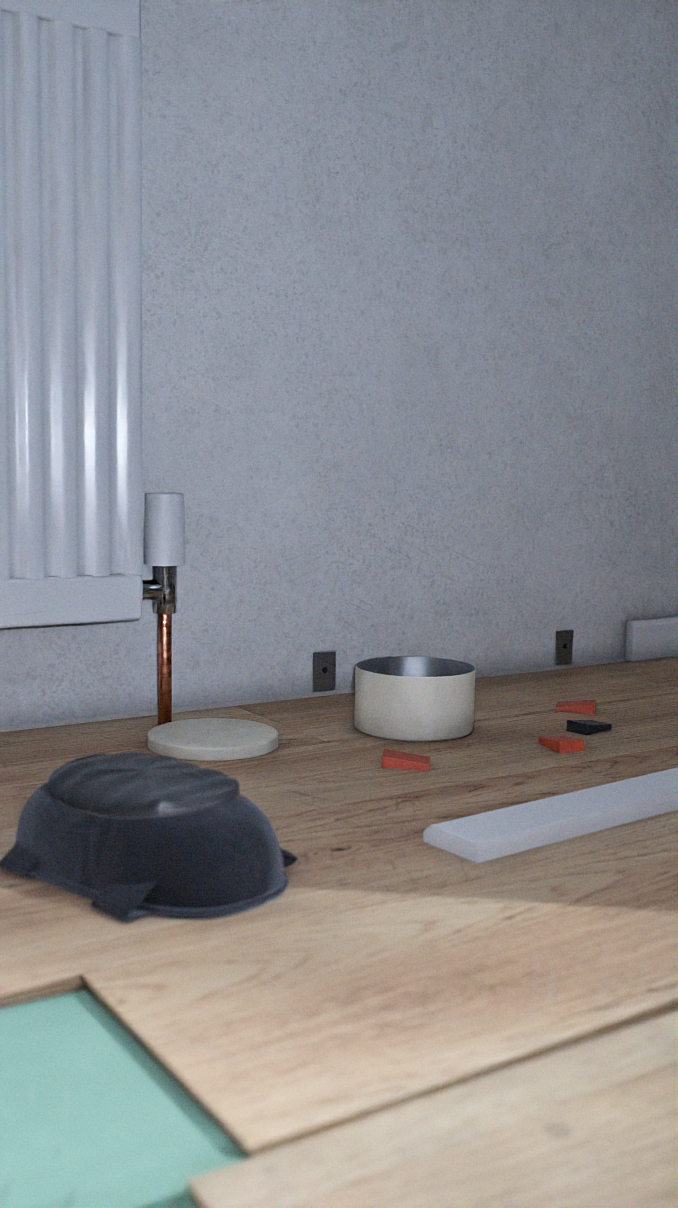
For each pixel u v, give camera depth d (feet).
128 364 3.712
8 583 3.579
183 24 4.023
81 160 3.569
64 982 2.103
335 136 4.403
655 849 2.855
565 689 4.849
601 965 2.190
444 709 3.903
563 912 2.445
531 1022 1.962
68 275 3.573
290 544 4.504
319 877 2.624
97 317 3.638
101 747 3.750
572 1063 1.785
